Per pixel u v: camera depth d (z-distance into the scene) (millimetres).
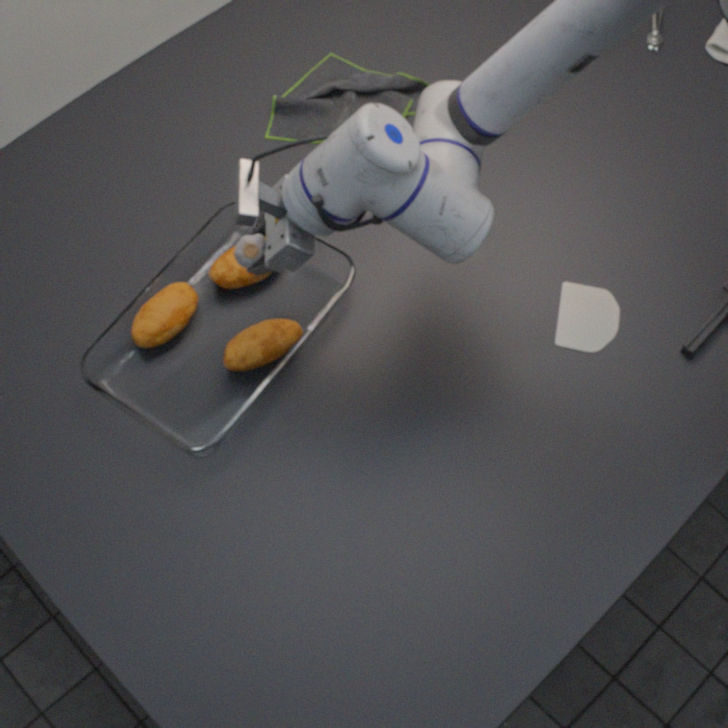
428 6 1980
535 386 1528
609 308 1598
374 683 1298
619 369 1543
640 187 1733
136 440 1481
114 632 1330
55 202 1717
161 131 1800
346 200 1268
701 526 2287
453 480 1449
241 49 1913
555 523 1414
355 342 1568
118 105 1838
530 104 1266
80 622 1336
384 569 1381
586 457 1467
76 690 2090
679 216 1700
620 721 2056
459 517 1420
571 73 1210
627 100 1845
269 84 1860
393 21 1954
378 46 1915
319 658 1315
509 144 1781
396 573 1378
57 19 1689
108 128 1807
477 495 1437
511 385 1529
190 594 1360
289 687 1295
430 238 1306
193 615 1345
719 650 2132
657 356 1555
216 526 1412
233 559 1387
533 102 1262
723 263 1649
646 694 2085
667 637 2151
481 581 1371
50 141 1794
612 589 1362
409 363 1549
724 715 2054
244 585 1368
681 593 2204
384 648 1323
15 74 1699
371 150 1207
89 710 2067
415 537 1405
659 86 1868
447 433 1488
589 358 1553
